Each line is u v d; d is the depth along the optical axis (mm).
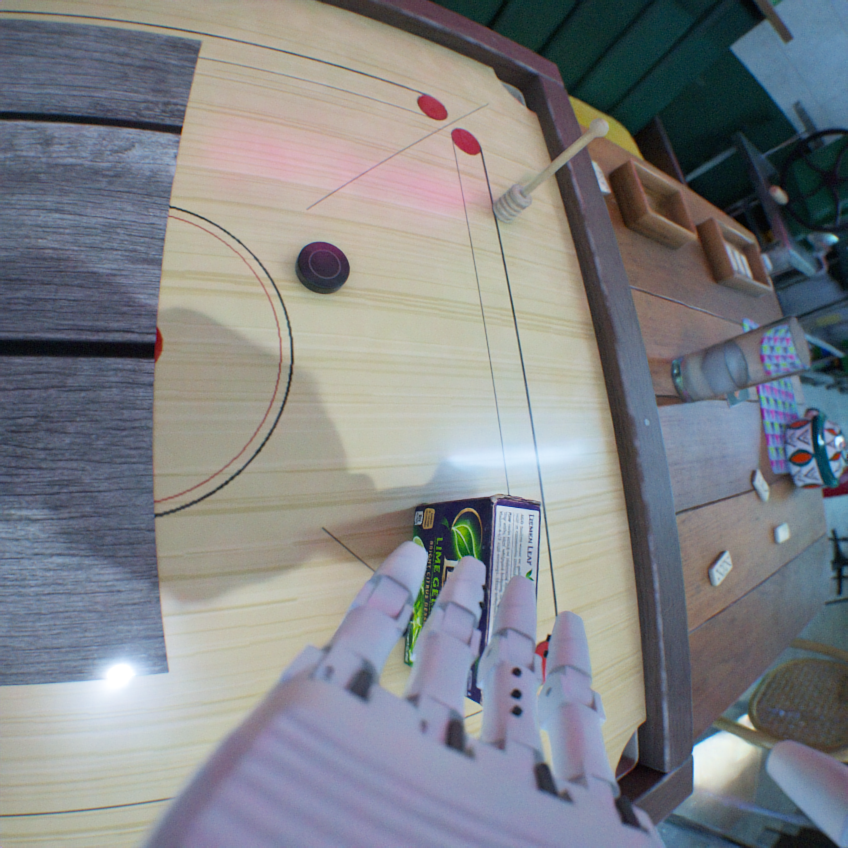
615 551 318
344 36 304
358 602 103
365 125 291
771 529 577
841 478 1053
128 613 166
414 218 292
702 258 644
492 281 314
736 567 501
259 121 250
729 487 526
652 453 333
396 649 222
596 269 356
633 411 332
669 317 533
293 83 269
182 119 224
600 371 353
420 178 304
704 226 652
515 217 333
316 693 59
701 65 923
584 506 311
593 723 97
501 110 378
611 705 286
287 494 214
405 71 328
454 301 293
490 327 303
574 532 301
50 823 122
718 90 1126
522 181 363
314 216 255
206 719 170
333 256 246
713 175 1560
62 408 169
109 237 193
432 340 277
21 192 172
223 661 181
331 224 259
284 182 250
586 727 95
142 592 171
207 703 172
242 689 181
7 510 149
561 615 144
